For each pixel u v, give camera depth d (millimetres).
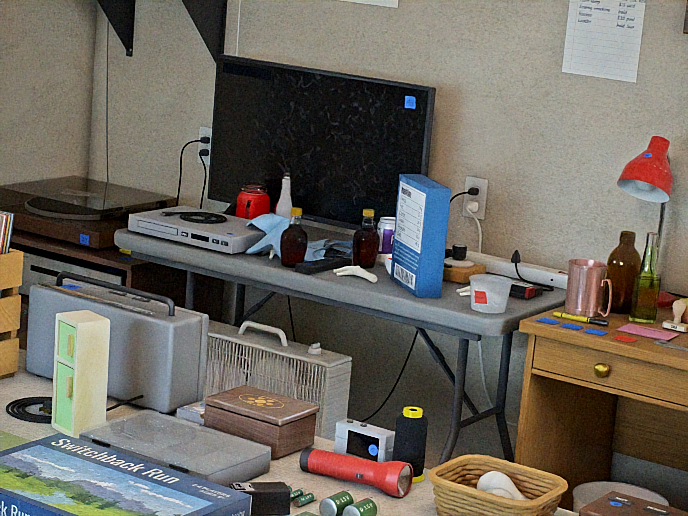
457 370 4345
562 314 4137
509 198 4744
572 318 4124
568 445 4378
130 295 3302
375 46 4922
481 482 2820
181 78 5332
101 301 3222
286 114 4841
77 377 2979
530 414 4155
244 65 4900
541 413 4206
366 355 5080
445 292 4344
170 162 5400
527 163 4699
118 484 2648
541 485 2827
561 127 4627
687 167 4441
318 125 4785
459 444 4939
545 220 4691
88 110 5540
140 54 5411
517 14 4656
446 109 4819
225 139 4973
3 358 3288
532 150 4685
